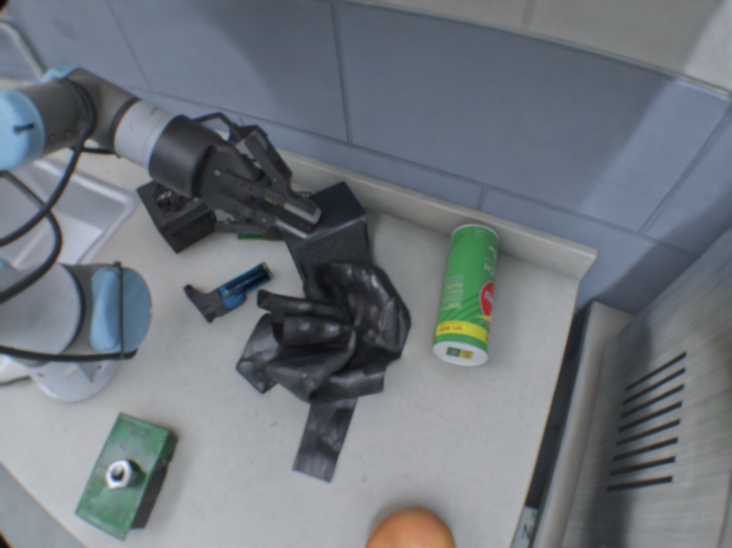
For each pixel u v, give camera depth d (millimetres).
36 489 425
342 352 458
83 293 334
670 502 266
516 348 512
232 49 514
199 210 582
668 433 309
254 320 545
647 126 363
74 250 860
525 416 467
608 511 352
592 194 458
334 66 471
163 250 614
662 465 298
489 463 441
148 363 515
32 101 274
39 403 485
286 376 438
